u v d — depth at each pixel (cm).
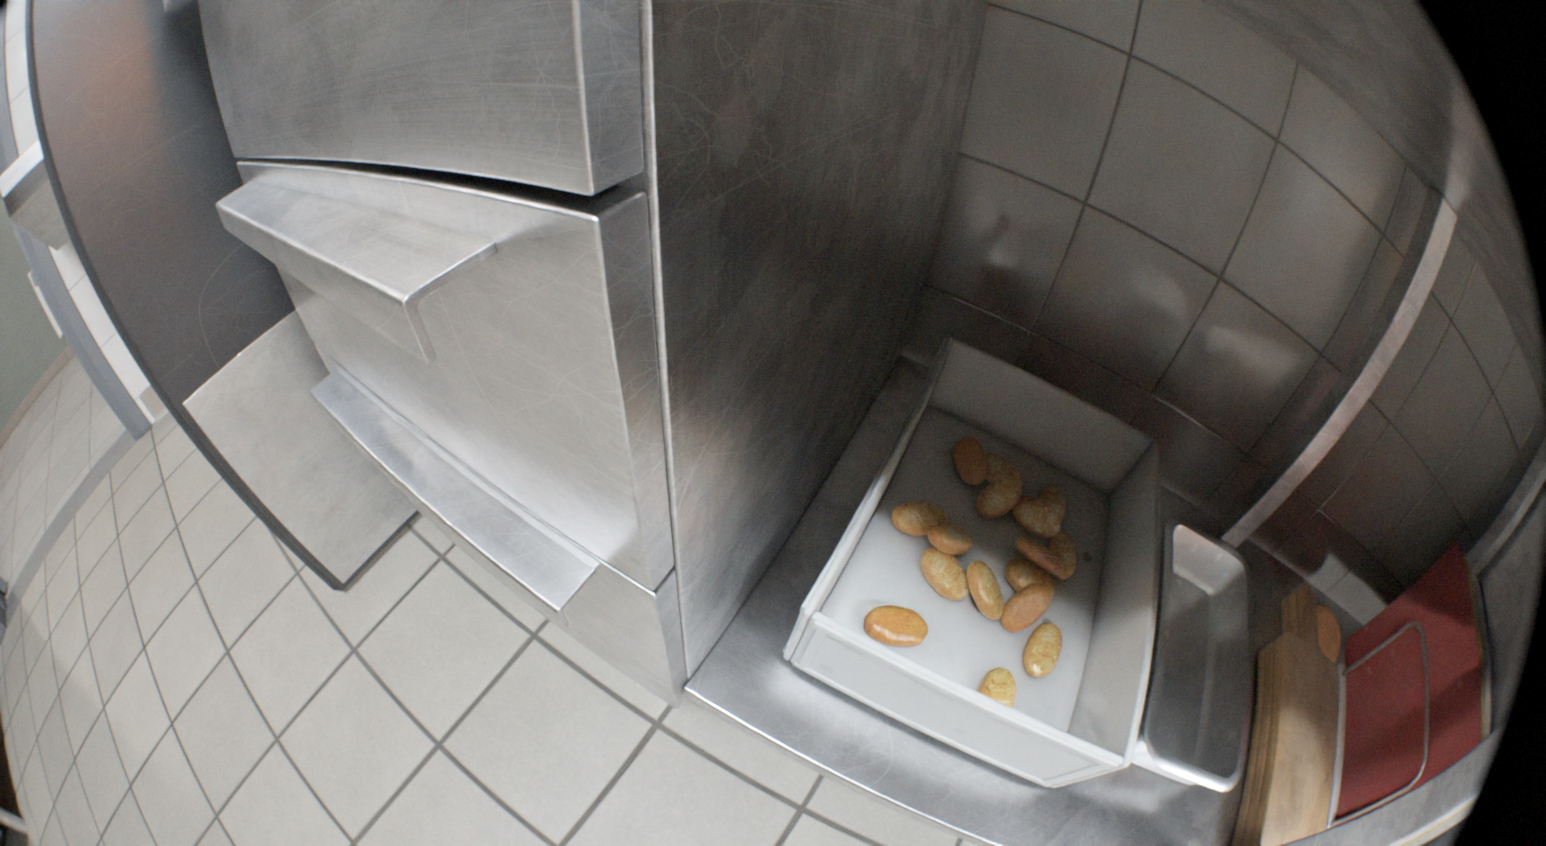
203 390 37.7
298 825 43.0
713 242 15.8
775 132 15.6
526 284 14.4
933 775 37.8
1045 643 42.0
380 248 14.1
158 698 48.1
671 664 36.6
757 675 44.6
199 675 53.4
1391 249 18.1
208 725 48.4
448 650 63.6
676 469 21.3
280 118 16.6
